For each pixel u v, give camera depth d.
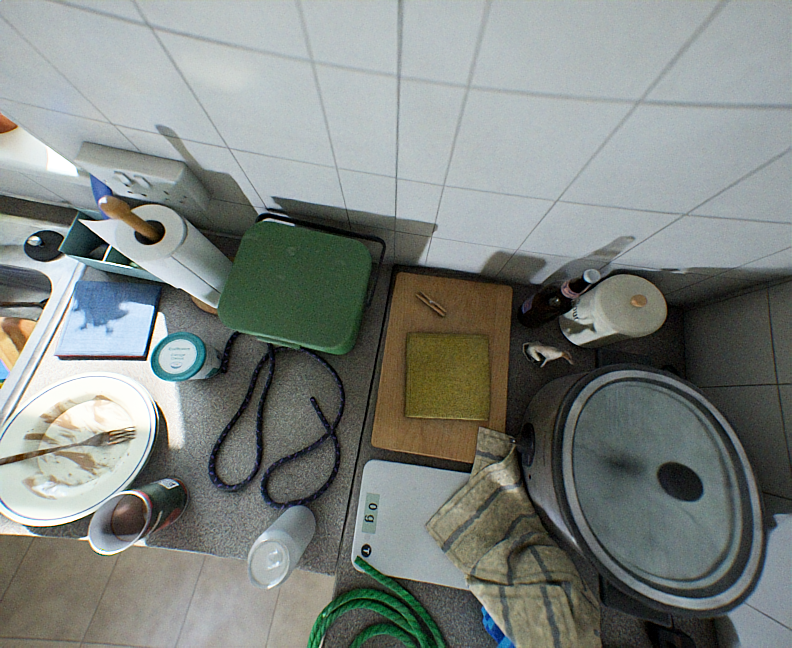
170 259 0.556
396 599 0.635
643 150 0.399
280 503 0.669
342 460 0.697
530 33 0.306
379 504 0.661
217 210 0.711
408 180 0.506
